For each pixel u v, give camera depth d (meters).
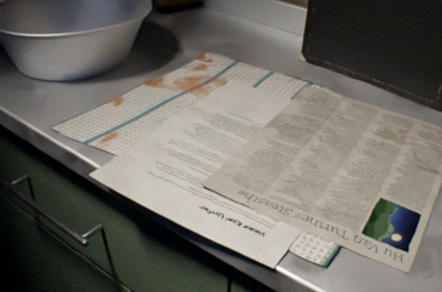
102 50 0.684
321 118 0.646
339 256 0.450
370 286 0.421
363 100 0.700
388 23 0.683
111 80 0.712
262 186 0.523
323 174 0.547
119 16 0.819
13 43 0.654
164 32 0.872
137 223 0.584
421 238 0.471
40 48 0.648
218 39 0.855
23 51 0.660
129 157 0.554
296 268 0.436
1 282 1.465
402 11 0.662
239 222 0.478
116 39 0.688
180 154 0.563
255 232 0.467
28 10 0.792
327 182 0.535
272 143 0.591
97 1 0.831
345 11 0.720
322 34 0.760
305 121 0.638
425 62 0.670
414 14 0.652
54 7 0.820
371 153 0.585
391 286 0.421
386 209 0.502
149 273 0.619
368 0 0.688
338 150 0.586
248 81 0.723
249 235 0.464
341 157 0.574
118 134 0.593
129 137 0.589
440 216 0.500
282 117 0.643
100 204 0.619
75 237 0.618
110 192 0.549
